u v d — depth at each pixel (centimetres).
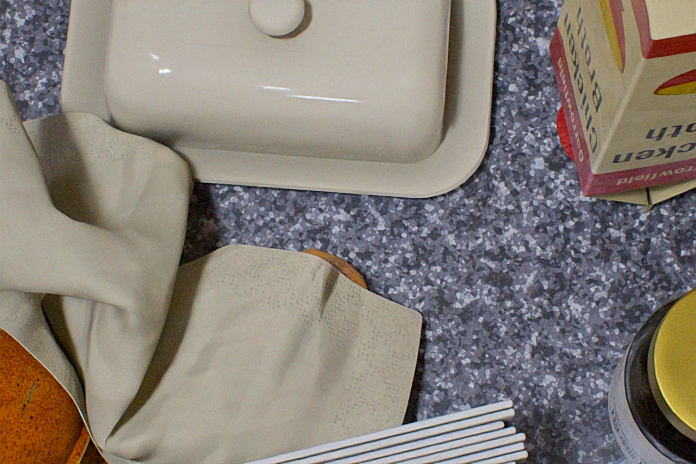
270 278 83.3
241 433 81.2
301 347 82.6
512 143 89.8
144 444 80.3
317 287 83.2
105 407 79.6
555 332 87.6
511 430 70.2
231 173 87.7
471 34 90.0
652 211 89.1
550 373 87.1
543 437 86.4
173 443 80.5
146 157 85.9
